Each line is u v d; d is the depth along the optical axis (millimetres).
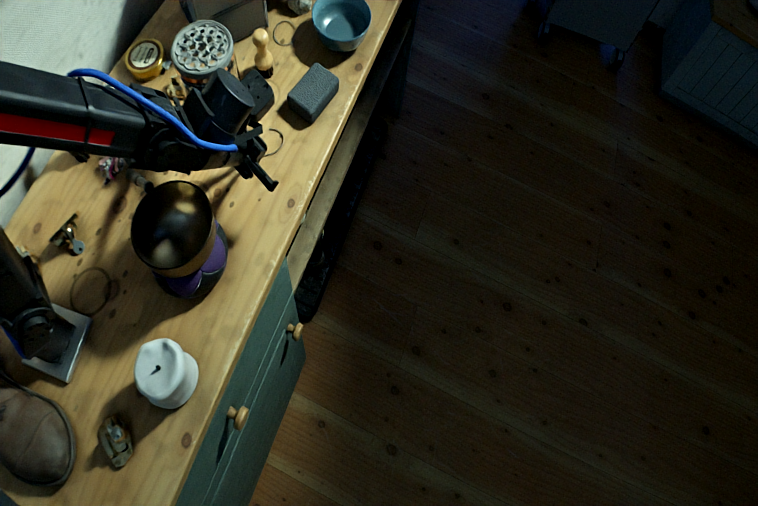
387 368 1418
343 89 866
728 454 1404
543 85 1927
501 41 2000
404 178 1683
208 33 688
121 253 703
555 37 2050
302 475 1281
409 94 1834
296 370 1230
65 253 693
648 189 1779
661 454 1390
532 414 1406
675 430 1423
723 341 1560
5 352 625
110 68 857
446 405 1393
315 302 1470
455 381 1423
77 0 720
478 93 1872
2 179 686
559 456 1365
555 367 1469
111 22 817
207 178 767
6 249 449
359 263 1540
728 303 1622
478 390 1419
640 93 1979
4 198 701
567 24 1930
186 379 603
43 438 555
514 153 1775
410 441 1344
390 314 1484
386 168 1692
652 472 1366
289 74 867
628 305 1578
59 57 725
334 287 1500
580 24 1911
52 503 560
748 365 1533
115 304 672
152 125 477
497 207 1675
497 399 1414
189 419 624
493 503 1299
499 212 1668
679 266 1660
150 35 875
